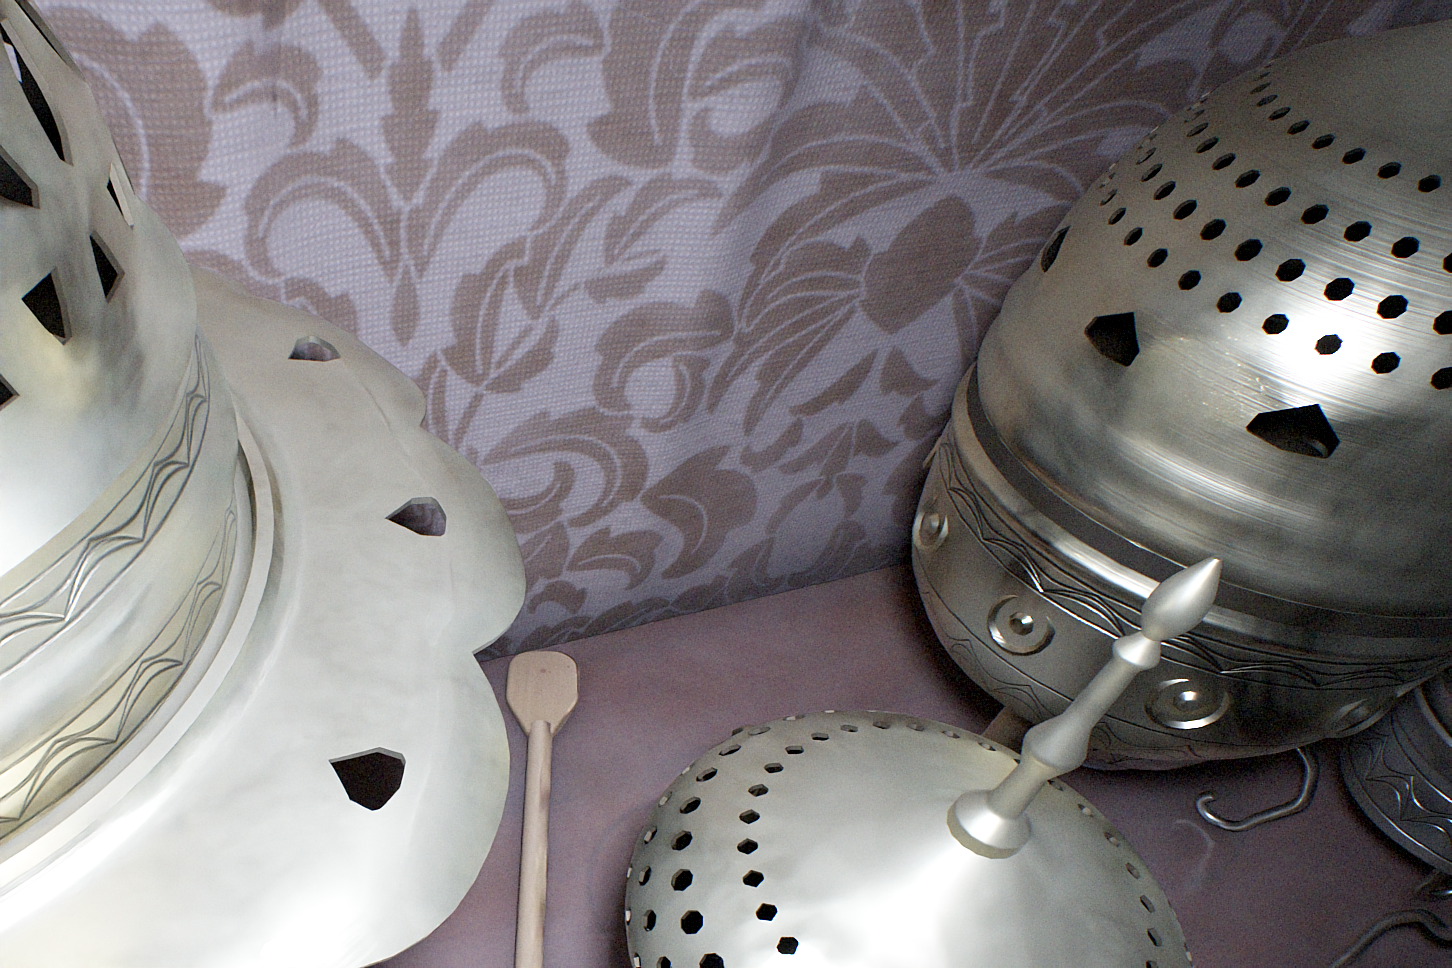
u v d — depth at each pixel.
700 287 0.375
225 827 0.142
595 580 0.492
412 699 0.158
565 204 0.341
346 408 0.206
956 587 0.277
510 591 0.181
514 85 0.307
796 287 0.398
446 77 0.299
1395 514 0.198
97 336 0.125
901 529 0.542
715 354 0.406
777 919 0.184
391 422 0.204
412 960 0.393
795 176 0.360
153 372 0.134
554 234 0.348
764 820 0.196
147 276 0.139
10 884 0.132
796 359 0.427
